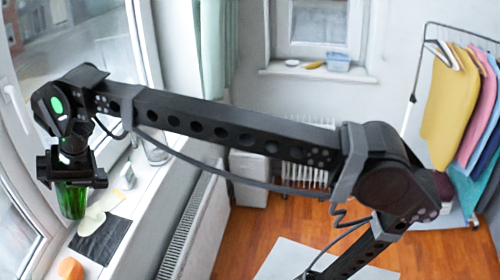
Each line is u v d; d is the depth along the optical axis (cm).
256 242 165.4
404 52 142.2
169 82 130.2
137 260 77.3
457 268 127.8
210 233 125.8
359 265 39.1
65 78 26.5
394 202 25.8
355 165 24.7
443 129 120.4
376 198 25.9
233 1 120.6
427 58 140.4
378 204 26.4
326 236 166.4
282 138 26.8
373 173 24.0
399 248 151.4
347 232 41.0
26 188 50.5
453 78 107.7
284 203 192.1
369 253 39.2
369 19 151.6
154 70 116.3
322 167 28.0
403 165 23.7
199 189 121.5
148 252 85.0
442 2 116.9
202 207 114.0
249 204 187.5
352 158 24.4
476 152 111.7
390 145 25.3
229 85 137.7
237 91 178.5
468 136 111.6
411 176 23.5
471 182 135.3
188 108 27.5
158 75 120.6
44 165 35.9
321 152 26.9
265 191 180.7
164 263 89.0
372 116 172.2
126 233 69.3
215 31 107.8
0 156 41.2
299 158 27.9
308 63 174.1
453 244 144.3
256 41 156.2
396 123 171.6
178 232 101.4
